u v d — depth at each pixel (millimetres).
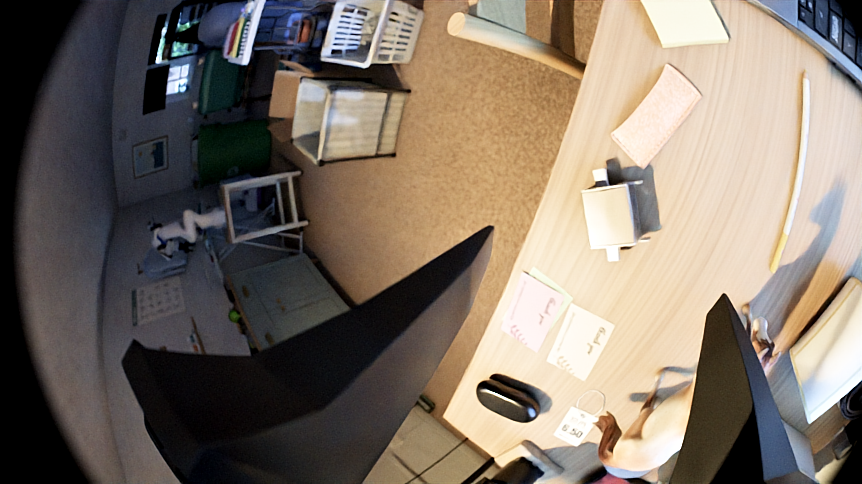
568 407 349
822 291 113
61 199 551
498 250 1302
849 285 70
